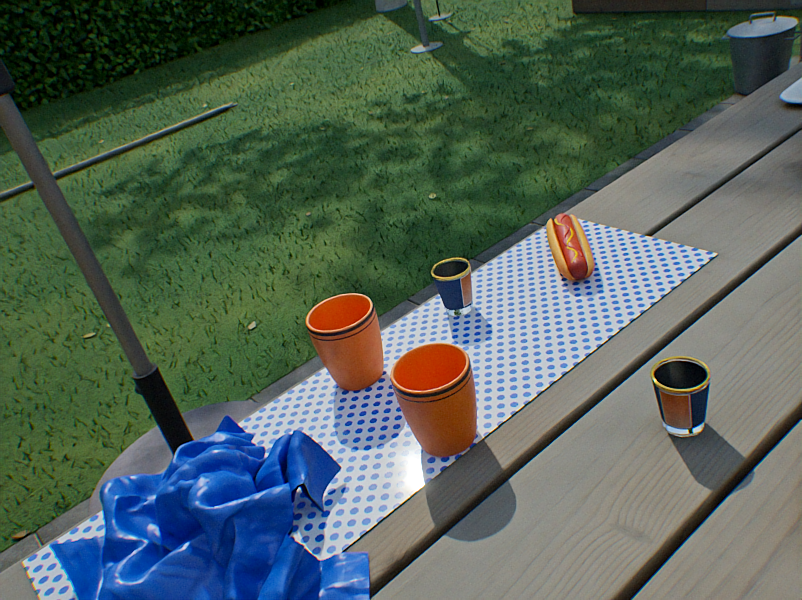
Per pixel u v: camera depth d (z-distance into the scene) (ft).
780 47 10.341
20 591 2.219
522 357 2.624
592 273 2.996
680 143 3.895
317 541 2.110
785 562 1.765
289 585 1.860
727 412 2.202
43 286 10.323
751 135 3.785
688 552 1.836
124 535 2.126
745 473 2.057
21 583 2.245
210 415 6.574
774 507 1.896
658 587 1.774
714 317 2.595
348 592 1.929
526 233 8.743
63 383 8.034
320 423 2.554
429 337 2.857
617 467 2.110
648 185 3.567
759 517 1.880
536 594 1.825
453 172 10.836
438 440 2.218
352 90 15.959
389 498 2.187
